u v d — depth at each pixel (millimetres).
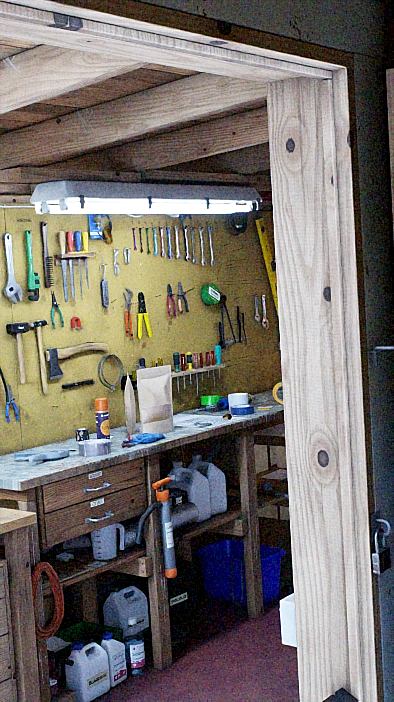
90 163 4327
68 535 3940
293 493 1655
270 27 1360
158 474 4348
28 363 4413
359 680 1602
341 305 1555
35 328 4445
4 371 4307
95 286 4738
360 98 1551
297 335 1619
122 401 4885
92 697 4095
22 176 3641
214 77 3080
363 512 1578
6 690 3588
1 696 3570
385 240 1615
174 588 4893
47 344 4501
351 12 1529
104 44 1258
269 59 1401
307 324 1605
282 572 5429
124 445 4299
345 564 1594
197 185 4404
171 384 4664
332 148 1533
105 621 4694
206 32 1251
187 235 5271
